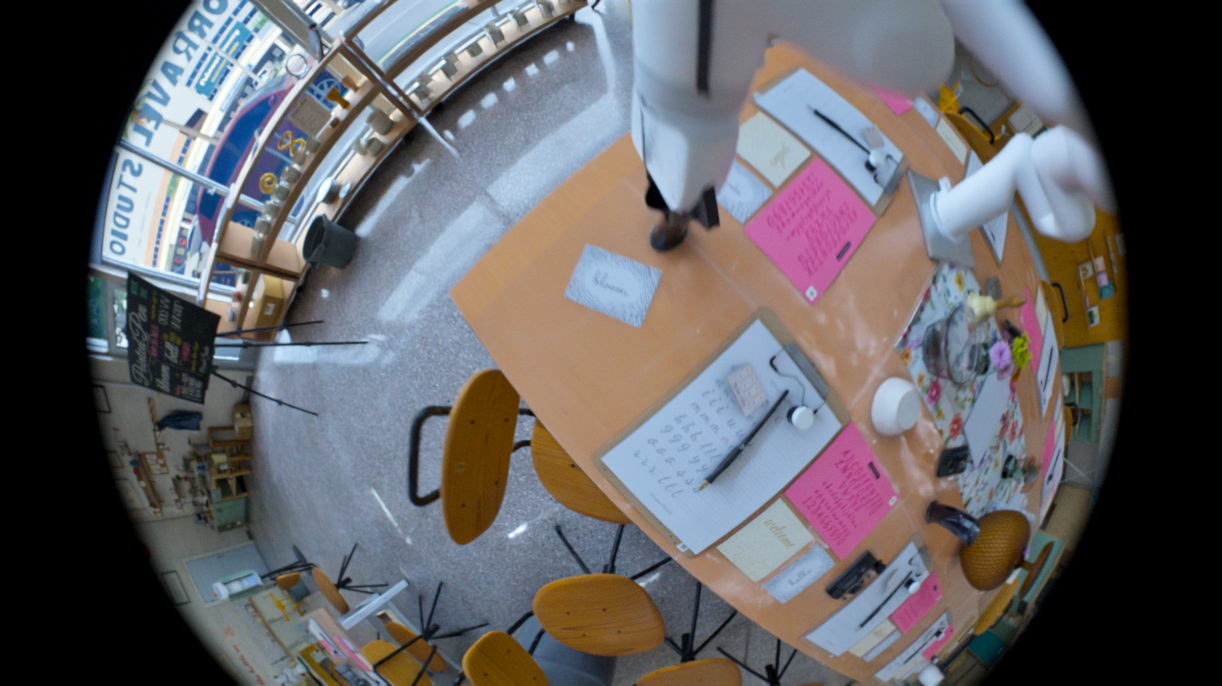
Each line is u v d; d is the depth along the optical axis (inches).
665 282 17.08
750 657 32.86
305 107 34.41
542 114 55.63
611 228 17.97
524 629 30.98
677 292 16.91
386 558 48.42
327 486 53.89
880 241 15.13
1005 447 9.25
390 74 41.19
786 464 14.41
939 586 8.22
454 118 60.28
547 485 29.22
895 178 15.12
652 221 17.65
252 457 65.53
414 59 42.51
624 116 52.50
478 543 45.89
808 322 15.50
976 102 23.51
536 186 52.99
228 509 49.49
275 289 55.70
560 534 41.84
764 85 17.84
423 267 54.85
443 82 56.95
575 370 17.20
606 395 16.76
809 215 16.15
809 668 27.70
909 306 14.23
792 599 12.64
